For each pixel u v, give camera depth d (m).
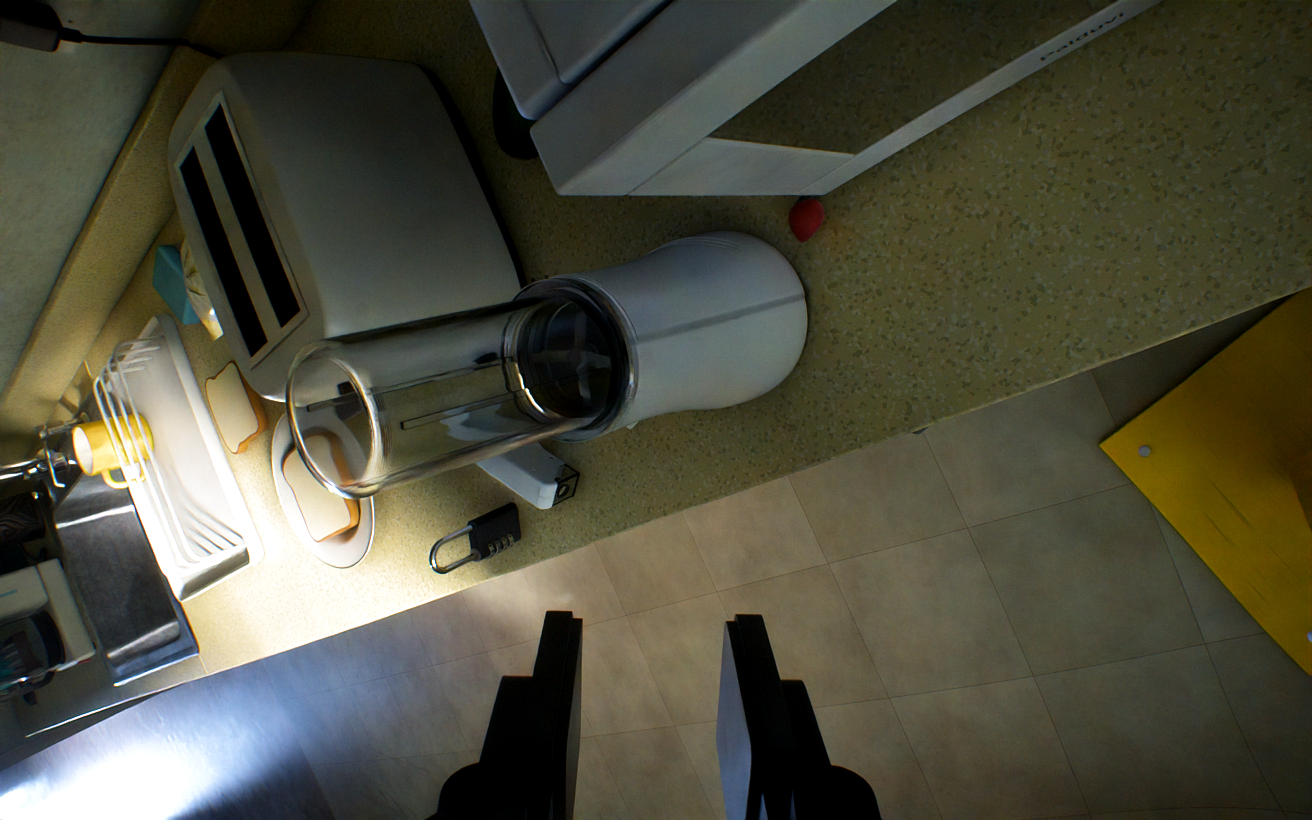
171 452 1.148
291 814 3.483
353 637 2.749
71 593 1.645
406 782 2.777
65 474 1.496
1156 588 1.263
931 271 0.477
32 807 6.719
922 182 0.468
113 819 5.435
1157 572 1.257
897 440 1.464
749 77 0.254
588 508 0.685
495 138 0.652
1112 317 0.426
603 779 2.153
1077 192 0.423
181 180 0.591
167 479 1.179
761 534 1.682
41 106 0.728
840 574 1.595
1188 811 1.299
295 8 0.738
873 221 0.490
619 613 1.977
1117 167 0.409
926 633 1.516
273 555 1.035
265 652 1.120
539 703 0.122
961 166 0.454
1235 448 1.145
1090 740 1.375
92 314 1.158
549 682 0.127
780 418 0.557
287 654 3.084
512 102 0.568
